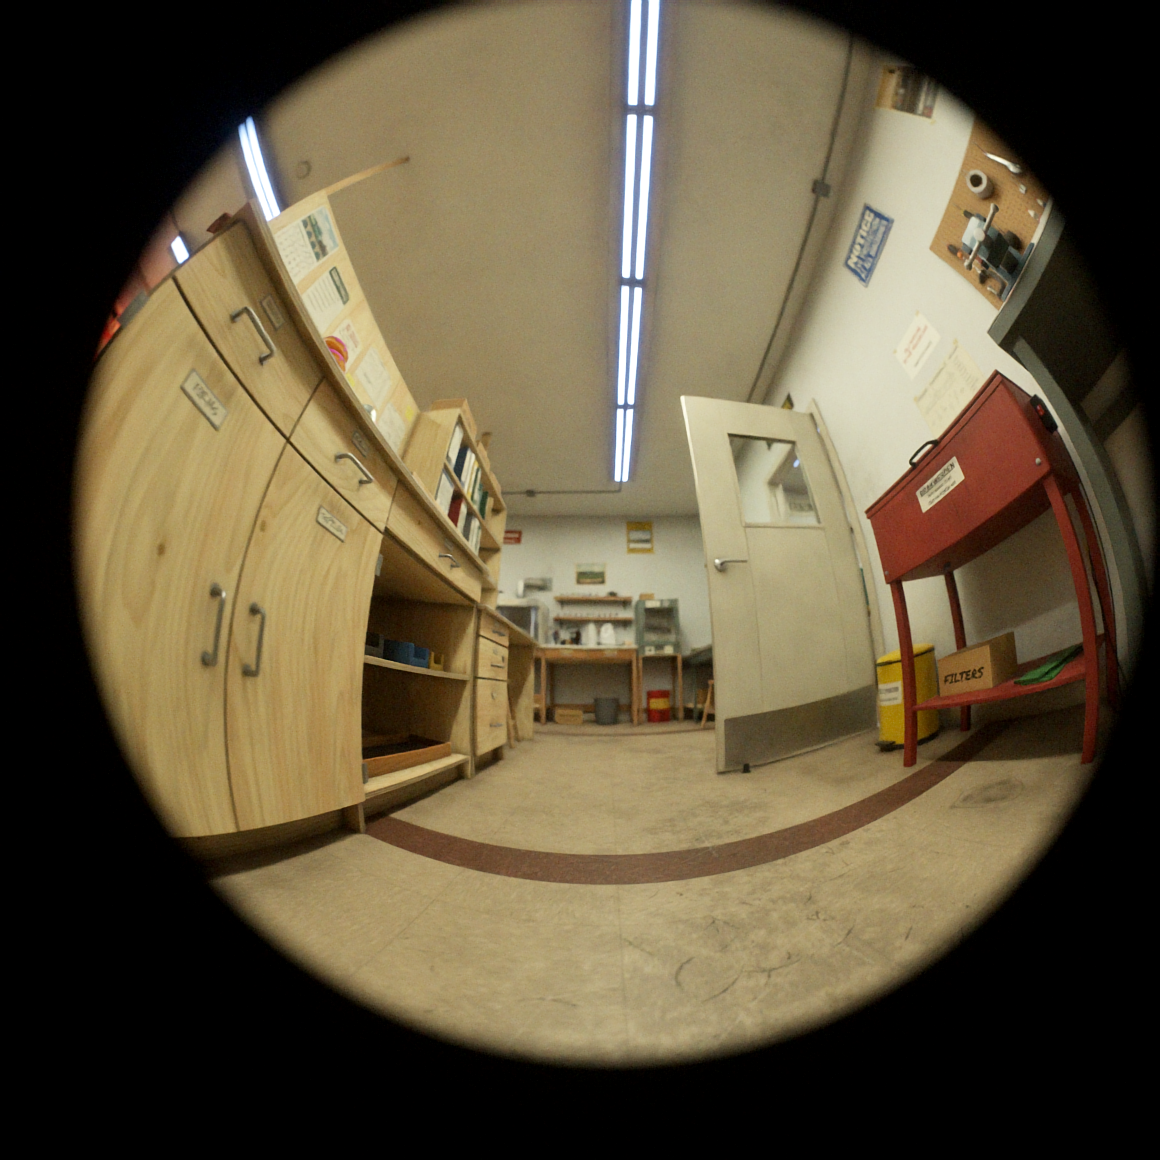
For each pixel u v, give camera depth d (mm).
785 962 119
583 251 1780
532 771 1322
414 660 903
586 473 4118
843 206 1153
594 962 176
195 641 176
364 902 179
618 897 359
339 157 702
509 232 1596
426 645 1290
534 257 1793
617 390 2896
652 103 805
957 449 596
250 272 195
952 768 448
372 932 122
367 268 1564
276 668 329
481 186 1257
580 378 2827
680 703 3548
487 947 178
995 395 423
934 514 709
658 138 1012
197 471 199
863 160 770
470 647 1300
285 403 366
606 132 1012
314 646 438
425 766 818
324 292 842
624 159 1156
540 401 3054
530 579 4474
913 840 266
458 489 2021
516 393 2944
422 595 1268
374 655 737
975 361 713
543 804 887
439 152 963
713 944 197
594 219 1566
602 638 3893
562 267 1883
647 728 3055
